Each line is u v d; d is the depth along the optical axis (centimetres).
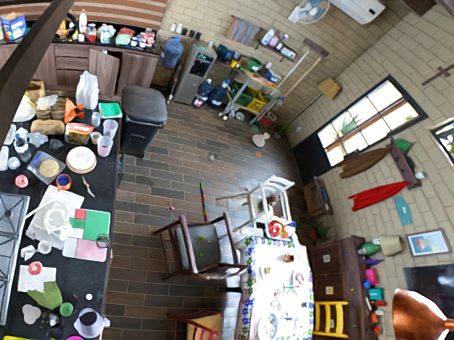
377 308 100.3
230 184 249.6
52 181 144.7
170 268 213.2
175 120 285.5
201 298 200.9
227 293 201.4
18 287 120.7
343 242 147.8
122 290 206.0
